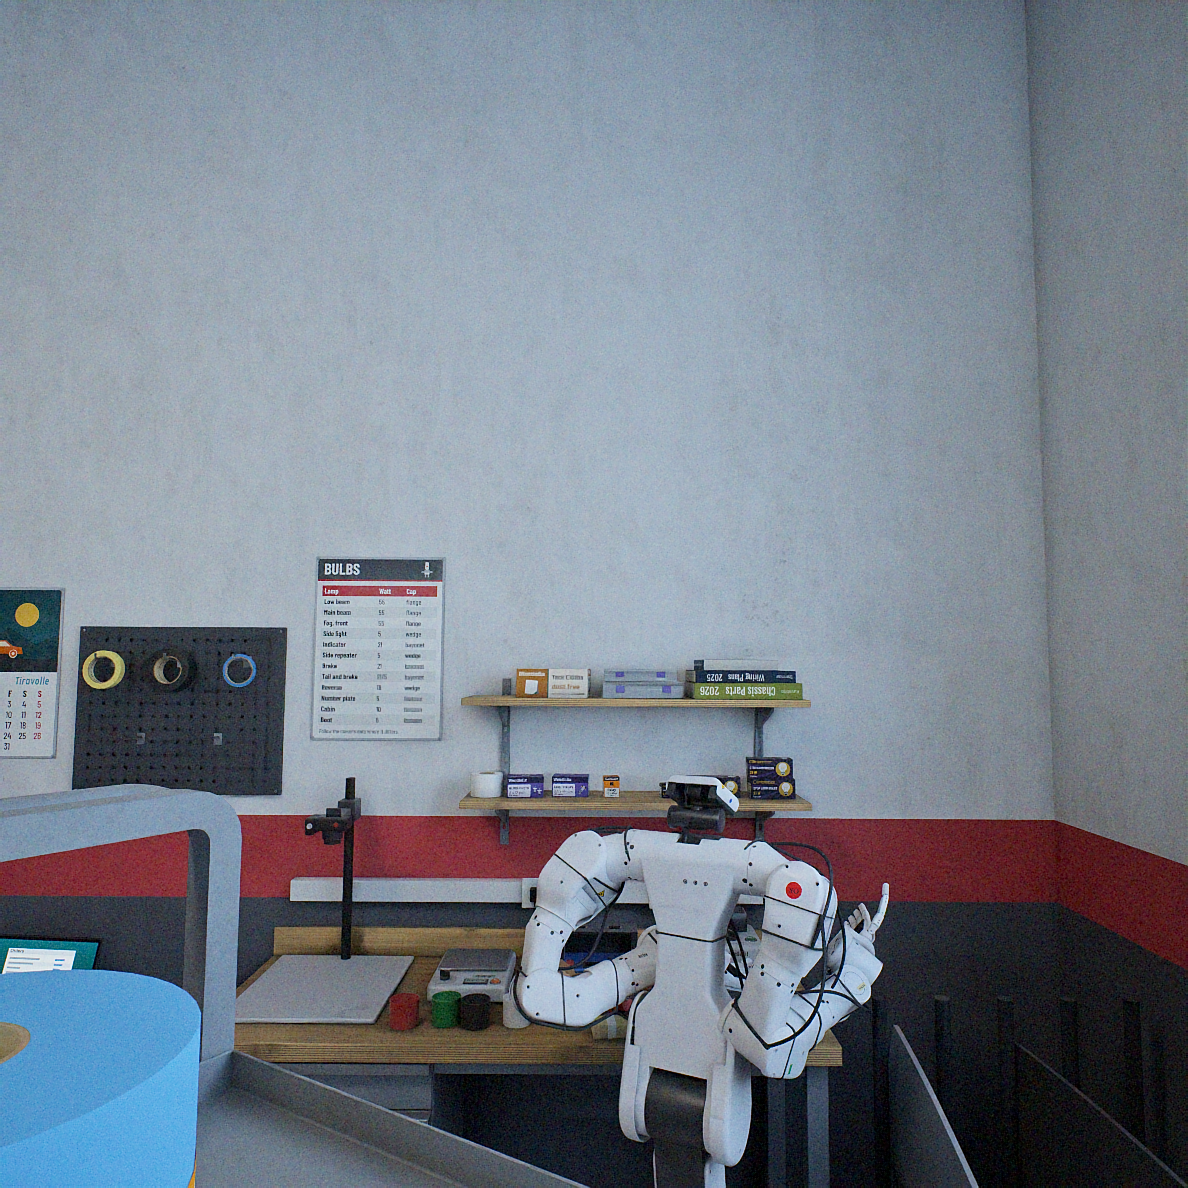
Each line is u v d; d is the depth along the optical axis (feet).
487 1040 6.445
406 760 8.504
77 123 9.040
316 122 9.035
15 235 8.944
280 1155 2.059
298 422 8.779
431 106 9.046
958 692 8.545
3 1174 0.921
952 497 8.702
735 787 8.024
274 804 8.472
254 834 8.450
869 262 8.900
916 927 8.365
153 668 8.256
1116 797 7.437
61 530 8.695
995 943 8.351
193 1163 1.216
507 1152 8.207
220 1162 2.028
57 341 8.852
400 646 8.572
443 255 8.916
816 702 8.540
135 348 8.844
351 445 8.758
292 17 9.129
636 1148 8.207
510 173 8.985
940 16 9.114
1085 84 7.976
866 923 6.478
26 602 8.616
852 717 8.528
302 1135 2.146
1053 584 8.486
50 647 8.579
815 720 8.526
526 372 8.815
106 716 8.486
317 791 8.482
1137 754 7.151
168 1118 1.115
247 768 8.443
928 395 8.786
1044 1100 6.100
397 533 8.685
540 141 9.013
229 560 8.667
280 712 8.486
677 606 8.620
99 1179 1.004
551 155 9.000
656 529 8.682
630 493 8.712
